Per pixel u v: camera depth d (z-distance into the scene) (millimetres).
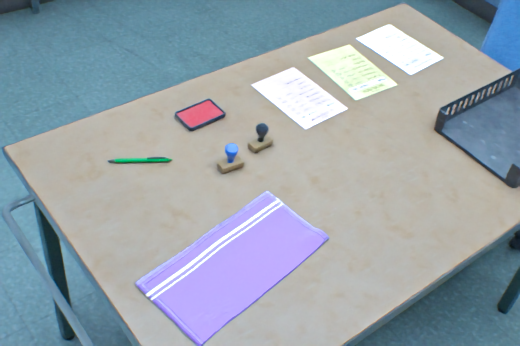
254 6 3418
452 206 1457
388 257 1334
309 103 1669
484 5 3518
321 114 1642
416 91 1756
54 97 2733
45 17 3151
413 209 1439
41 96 2729
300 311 1219
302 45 1860
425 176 1519
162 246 1296
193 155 1491
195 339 1152
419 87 1770
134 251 1280
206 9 3349
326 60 1815
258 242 1324
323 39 1893
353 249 1340
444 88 1779
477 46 3356
